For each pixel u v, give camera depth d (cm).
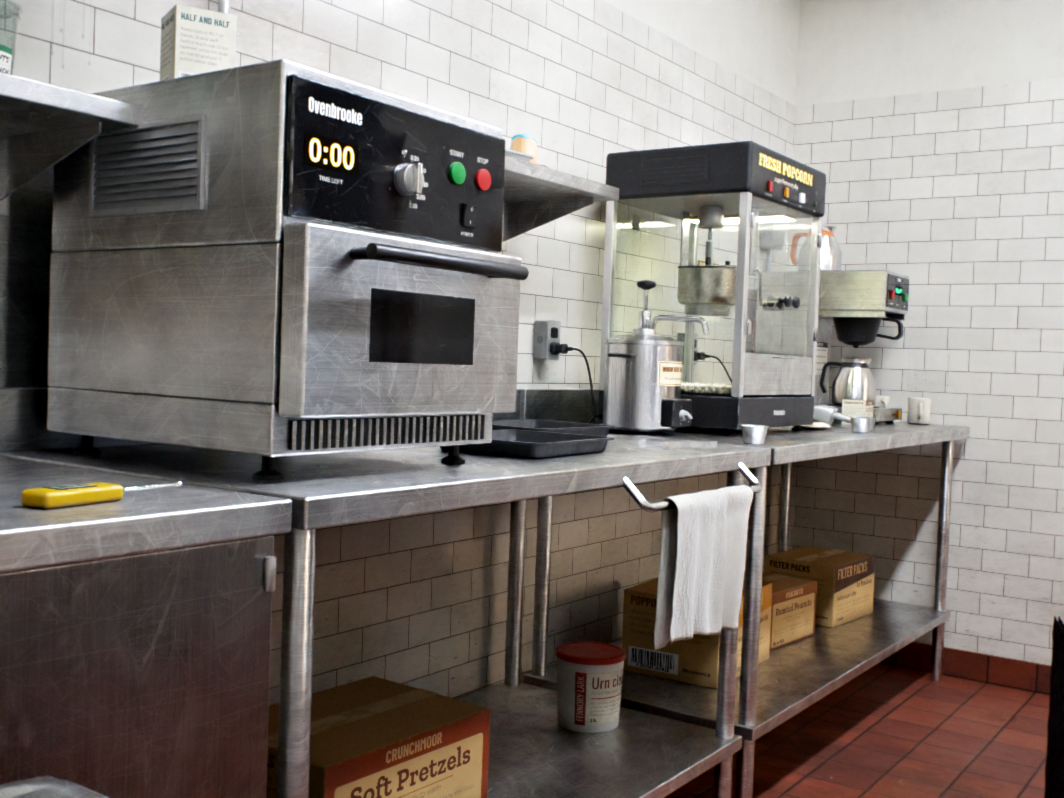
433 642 267.9
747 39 394.3
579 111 308.5
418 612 262.8
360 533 245.3
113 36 189.7
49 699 110.2
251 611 130.8
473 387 172.0
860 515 418.9
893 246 411.3
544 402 296.5
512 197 271.9
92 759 114.5
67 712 111.9
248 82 148.0
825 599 359.7
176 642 122.3
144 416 161.2
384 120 158.4
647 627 295.7
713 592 214.1
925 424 391.9
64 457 169.8
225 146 150.7
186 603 123.1
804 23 430.6
